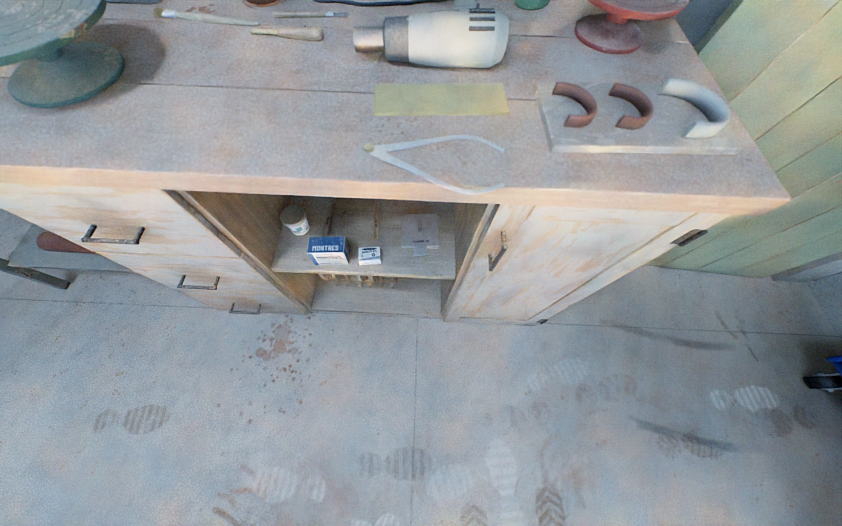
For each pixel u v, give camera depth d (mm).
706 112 440
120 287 1271
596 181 405
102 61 480
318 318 1225
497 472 1002
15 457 1001
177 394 1092
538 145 433
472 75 503
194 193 512
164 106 458
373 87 485
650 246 551
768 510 968
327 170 406
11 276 1286
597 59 529
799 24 524
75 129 433
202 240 606
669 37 564
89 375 1116
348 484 982
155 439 1029
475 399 1100
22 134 427
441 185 395
